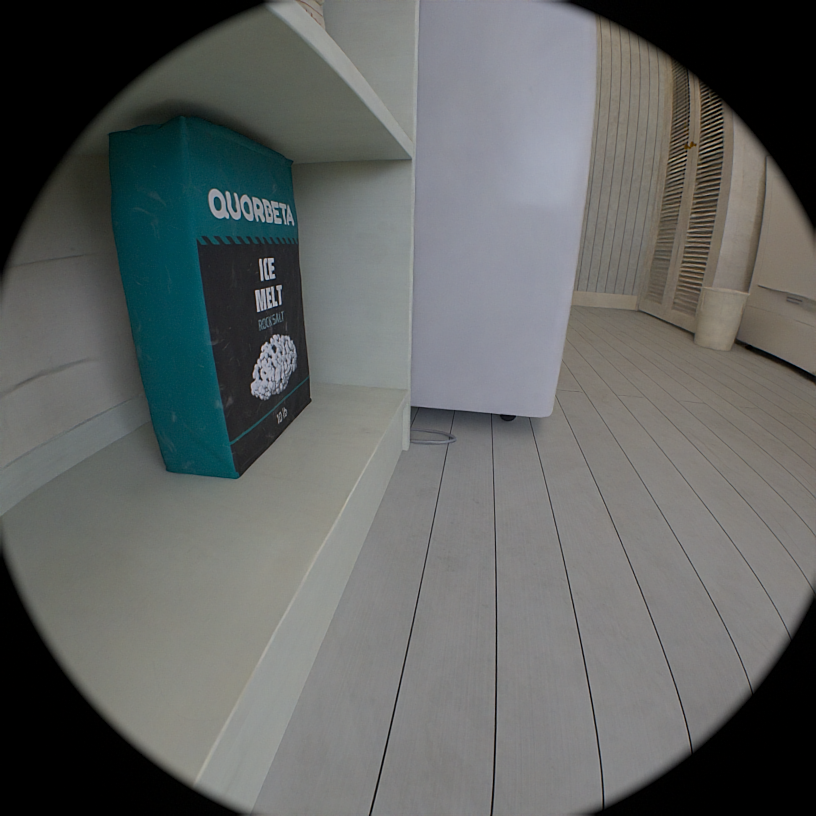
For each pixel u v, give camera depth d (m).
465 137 0.567
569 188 0.572
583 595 0.400
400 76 0.458
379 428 0.498
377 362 0.627
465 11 0.487
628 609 0.380
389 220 0.537
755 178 1.418
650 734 0.260
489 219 0.611
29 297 0.319
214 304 0.315
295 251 0.469
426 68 0.534
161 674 0.193
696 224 1.817
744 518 0.513
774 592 0.381
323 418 0.522
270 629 0.229
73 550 0.273
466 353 0.707
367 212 0.538
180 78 0.211
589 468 0.645
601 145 2.243
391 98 0.472
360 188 0.526
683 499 0.561
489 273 0.645
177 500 0.344
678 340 1.702
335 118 0.330
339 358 0.636
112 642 0.206
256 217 0.366
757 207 1.469
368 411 0.548
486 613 0.380
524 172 0.574
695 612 0.370
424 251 0.649
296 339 0.495
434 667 0.326
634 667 0.319
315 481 0.383
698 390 1.045
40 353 0.339
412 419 0.812
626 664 0.323
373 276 0.573
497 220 0.610
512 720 0.282
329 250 0.568
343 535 0.384
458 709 0.291
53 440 0.359
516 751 0.259
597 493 0.577
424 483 0.593
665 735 0.257
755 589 0.390
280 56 0.202
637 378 1.126
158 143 0.260
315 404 0.567
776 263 1.352
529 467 0.644
